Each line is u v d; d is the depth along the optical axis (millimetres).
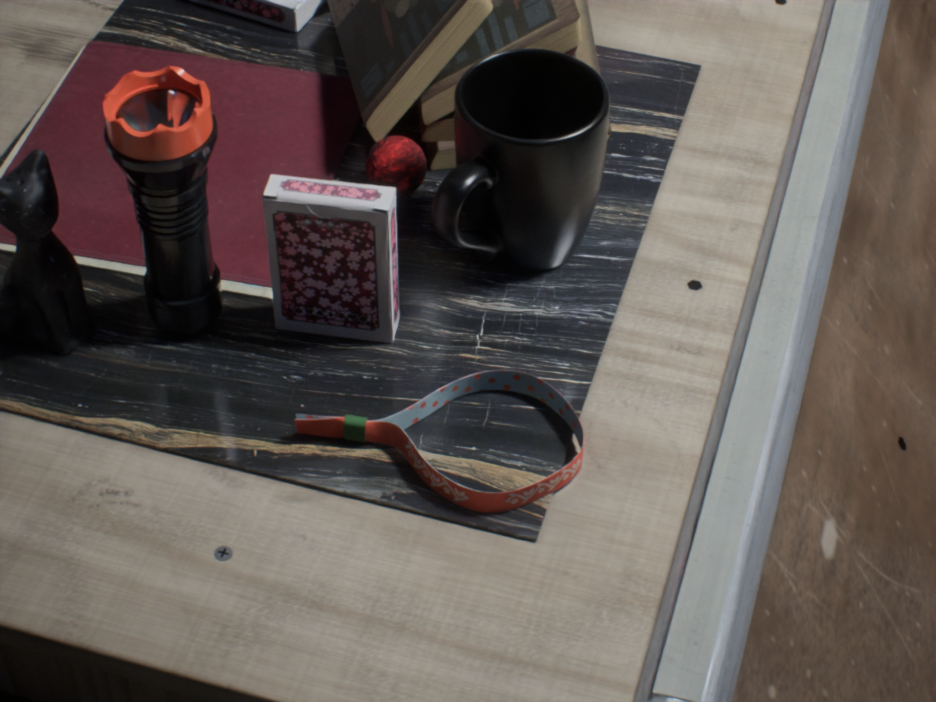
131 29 1157
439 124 1048
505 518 869
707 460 904
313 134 1078
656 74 1138
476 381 924
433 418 916
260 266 991
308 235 910
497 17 1056
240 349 947
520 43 1028
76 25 1163
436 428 911
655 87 1128
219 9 1174
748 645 841
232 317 965
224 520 865
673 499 885
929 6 1297
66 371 931
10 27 1159
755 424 914
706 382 944
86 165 1050
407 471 889
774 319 971
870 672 923
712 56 1159
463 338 959
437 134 1053
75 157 1055
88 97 1098
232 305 972
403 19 1052
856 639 924
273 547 854
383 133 1029
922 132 1210
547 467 894
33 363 935
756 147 1091
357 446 900
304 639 816
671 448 909
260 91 1108
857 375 1018
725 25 1185
